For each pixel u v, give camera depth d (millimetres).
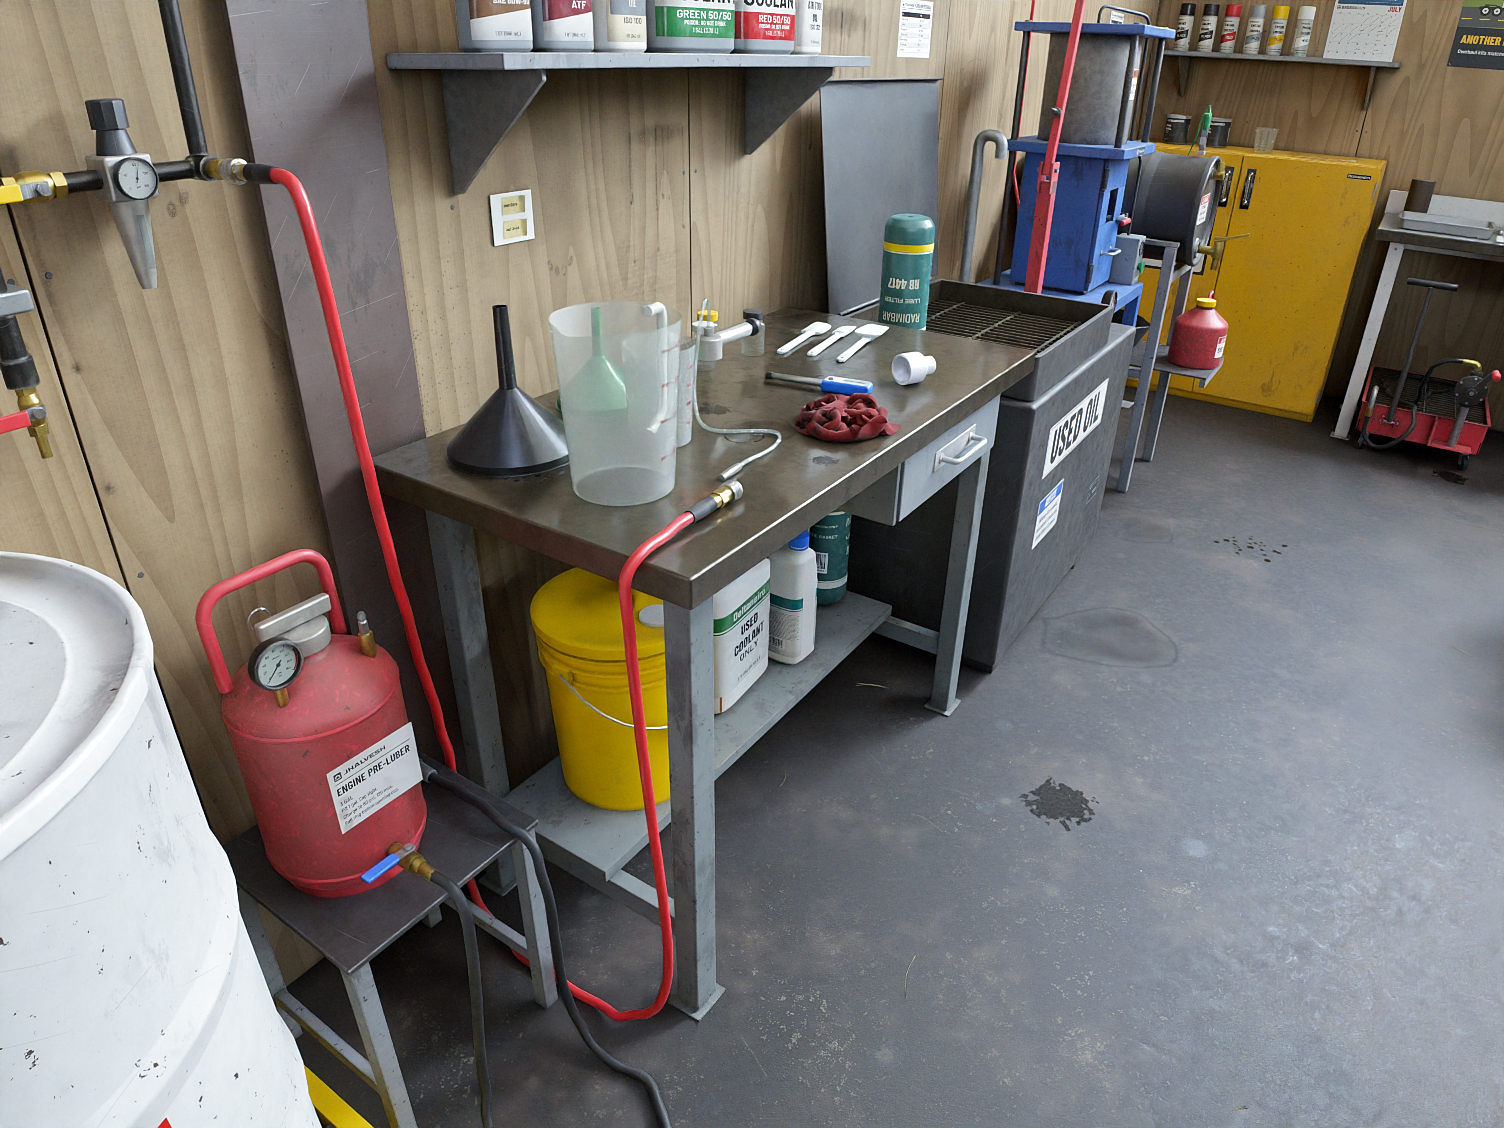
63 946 626
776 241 2254
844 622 2321
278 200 1210
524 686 1940
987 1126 1443
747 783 2132
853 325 2150
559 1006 1621
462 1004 1619
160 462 1207
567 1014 1608
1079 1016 1616
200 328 1202
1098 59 2682
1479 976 1676
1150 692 2455
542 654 1673
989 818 2044
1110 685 2481
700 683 1307
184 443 1226
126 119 1009
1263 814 2058
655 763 1700
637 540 1204
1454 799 2098
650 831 1316
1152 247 3249
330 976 1659
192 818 808
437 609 1644
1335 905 1830
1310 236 4014
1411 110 3999
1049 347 2152
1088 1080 1511
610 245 1792
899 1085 1503
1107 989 1664
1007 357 1950
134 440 1171
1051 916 1809
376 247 1350
